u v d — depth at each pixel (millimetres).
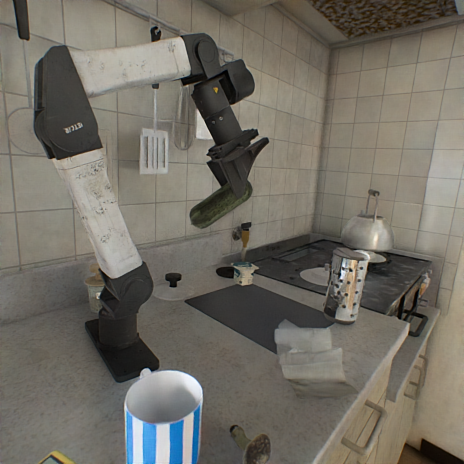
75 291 704
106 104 701
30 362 505
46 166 632
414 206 1292
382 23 1194
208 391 464
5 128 526
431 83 1205
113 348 527
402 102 1274
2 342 554
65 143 410
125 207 782
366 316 736
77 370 493
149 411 381
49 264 668
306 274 1012
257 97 1093
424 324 1006
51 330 600
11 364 499
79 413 411
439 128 1206
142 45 471
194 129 839
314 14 1139
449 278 1244
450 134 1186
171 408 391
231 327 647
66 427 390
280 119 1221
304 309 749
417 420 1391
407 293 929
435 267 1246
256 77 1070
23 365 498
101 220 480
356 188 1433
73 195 460
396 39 1261
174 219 908
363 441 659
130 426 315
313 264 1126
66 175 438
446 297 1259
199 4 843
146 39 746
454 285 1240
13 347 542
